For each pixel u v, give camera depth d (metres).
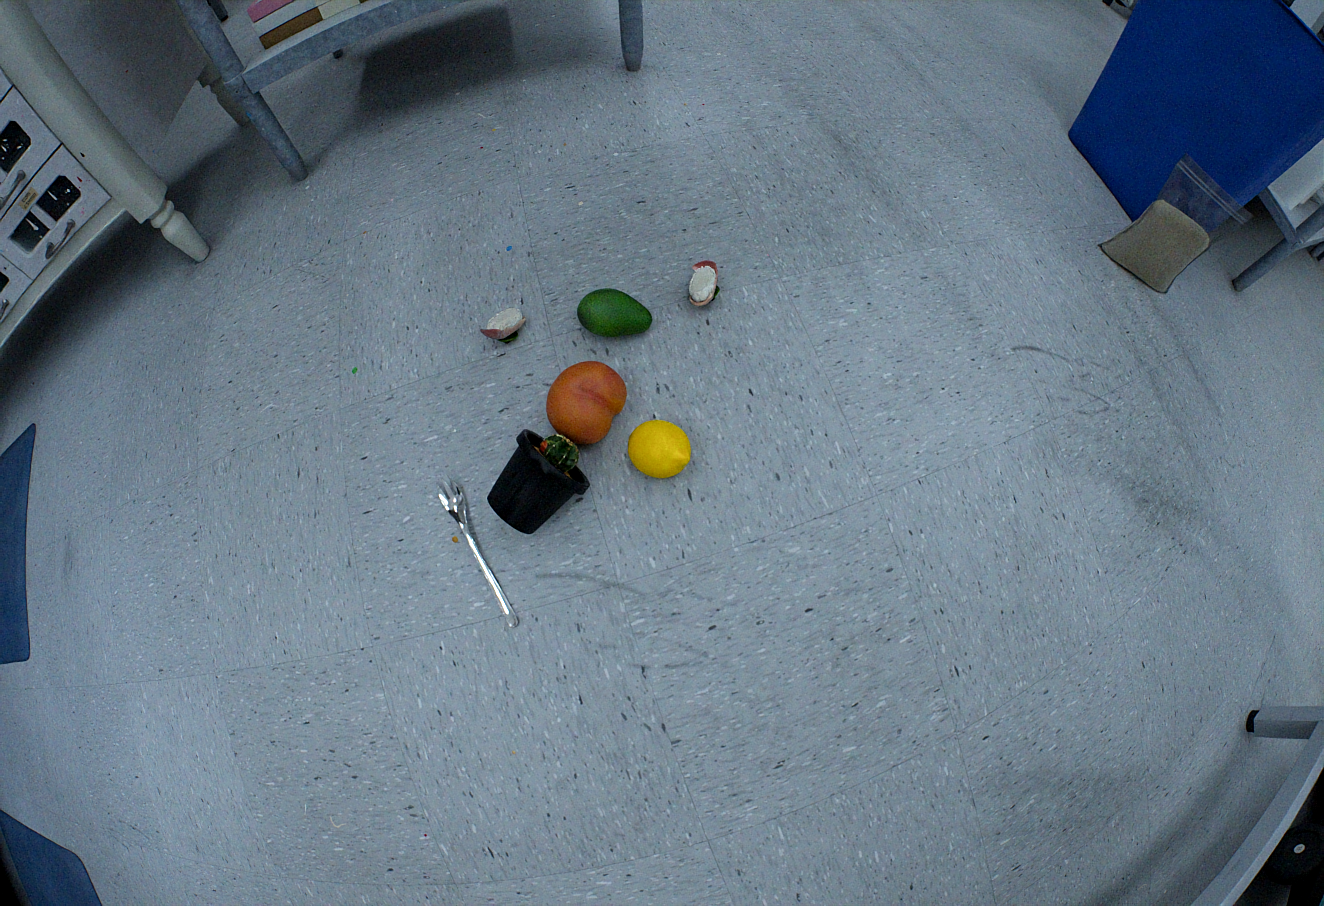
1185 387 0.624
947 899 0.384
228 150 0.768
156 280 0.643
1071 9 1.253
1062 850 0.392
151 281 0.643
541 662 0.483
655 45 0.830
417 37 0.874
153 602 0.454
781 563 0.524
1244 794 0.364
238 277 0.637
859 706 0.474
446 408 0.569
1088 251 0.704
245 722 0.421
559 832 0.420
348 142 0.739
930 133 0.771
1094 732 0.449
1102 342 0.639
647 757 0.454
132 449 0.528
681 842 0.422
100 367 0.577
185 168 0.763
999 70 0.902
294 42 0.471
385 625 0.484
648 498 0.543
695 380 0.589
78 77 0.227
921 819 0.427
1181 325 0.671
